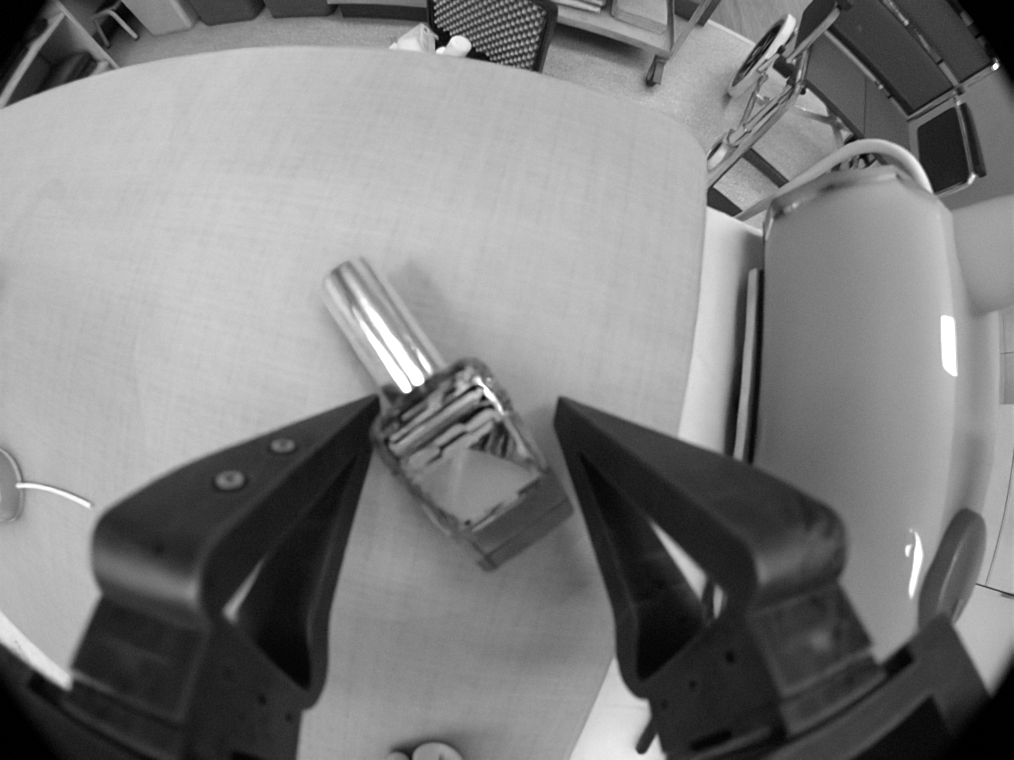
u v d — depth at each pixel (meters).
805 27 0.581
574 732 0.115
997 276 0.056
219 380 0.111
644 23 0.931
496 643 0.115
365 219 0.118
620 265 0.125
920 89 0.551
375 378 0.097
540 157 0.125
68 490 0.100
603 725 0.132
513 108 0.125
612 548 0.078
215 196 0.114
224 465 0.053
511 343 0.121
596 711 0.132
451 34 0.889
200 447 0.109
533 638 0.116
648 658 0.065
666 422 0.124
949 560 0.057
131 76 0.110
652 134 0.130
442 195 0.121
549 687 0.115
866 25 0.528
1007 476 0.392
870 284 0.086
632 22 0.942
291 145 0.117
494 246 0.122
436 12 0.841
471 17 0.780
